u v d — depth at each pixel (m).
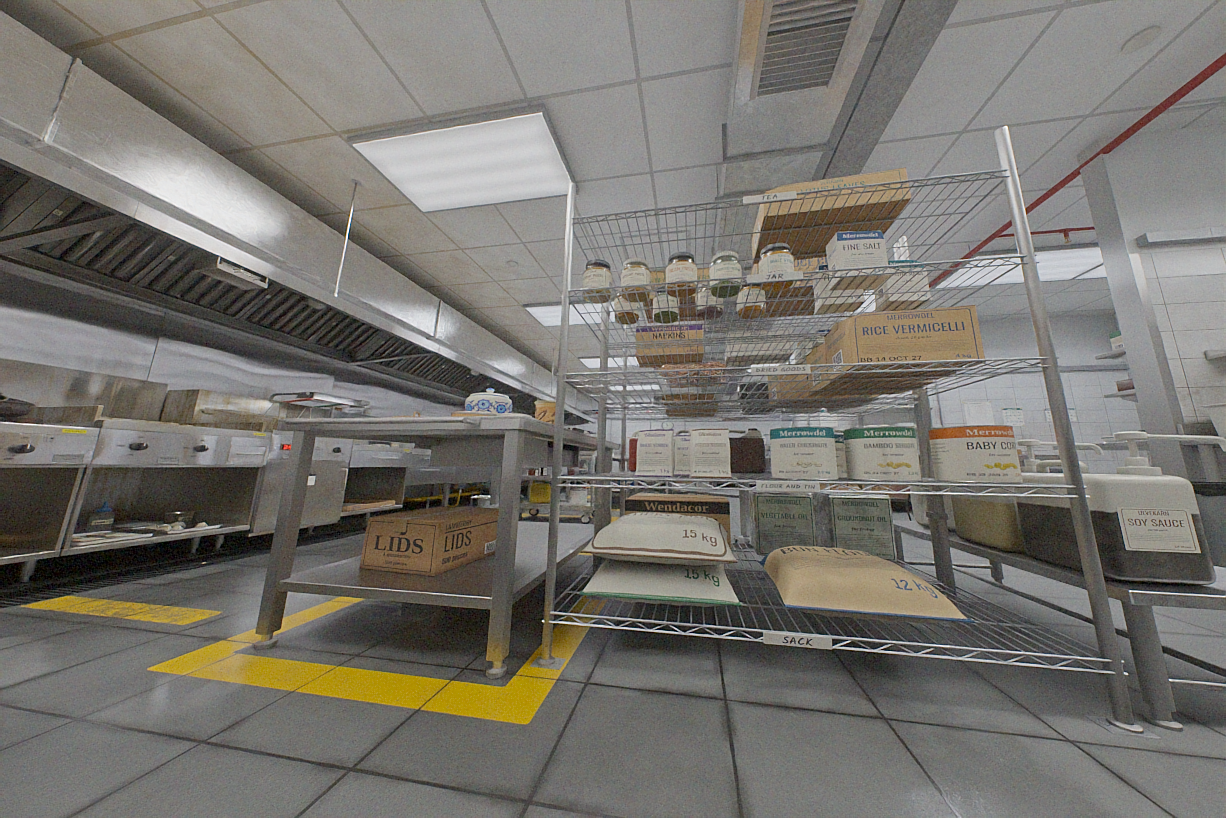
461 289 4.134
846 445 0.971
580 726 0.689
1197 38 1.662
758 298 1.222
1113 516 0.796
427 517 1.149
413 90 1.933
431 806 0.525
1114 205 2.086
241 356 2.708
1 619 1.119
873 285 1.046
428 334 3.809
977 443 0.849
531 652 0.958
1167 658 0.964
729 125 1.887
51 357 1.904
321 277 2.696
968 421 4.646
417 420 0.892
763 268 1.048
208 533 1.777
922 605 0.838
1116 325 4.559
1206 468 1.747
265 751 0.621
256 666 0.878
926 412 1.275
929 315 0.937
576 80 1.873
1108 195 2.115
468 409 1.630
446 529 1.093
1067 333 4.640
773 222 1.150
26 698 0.751
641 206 2.778
